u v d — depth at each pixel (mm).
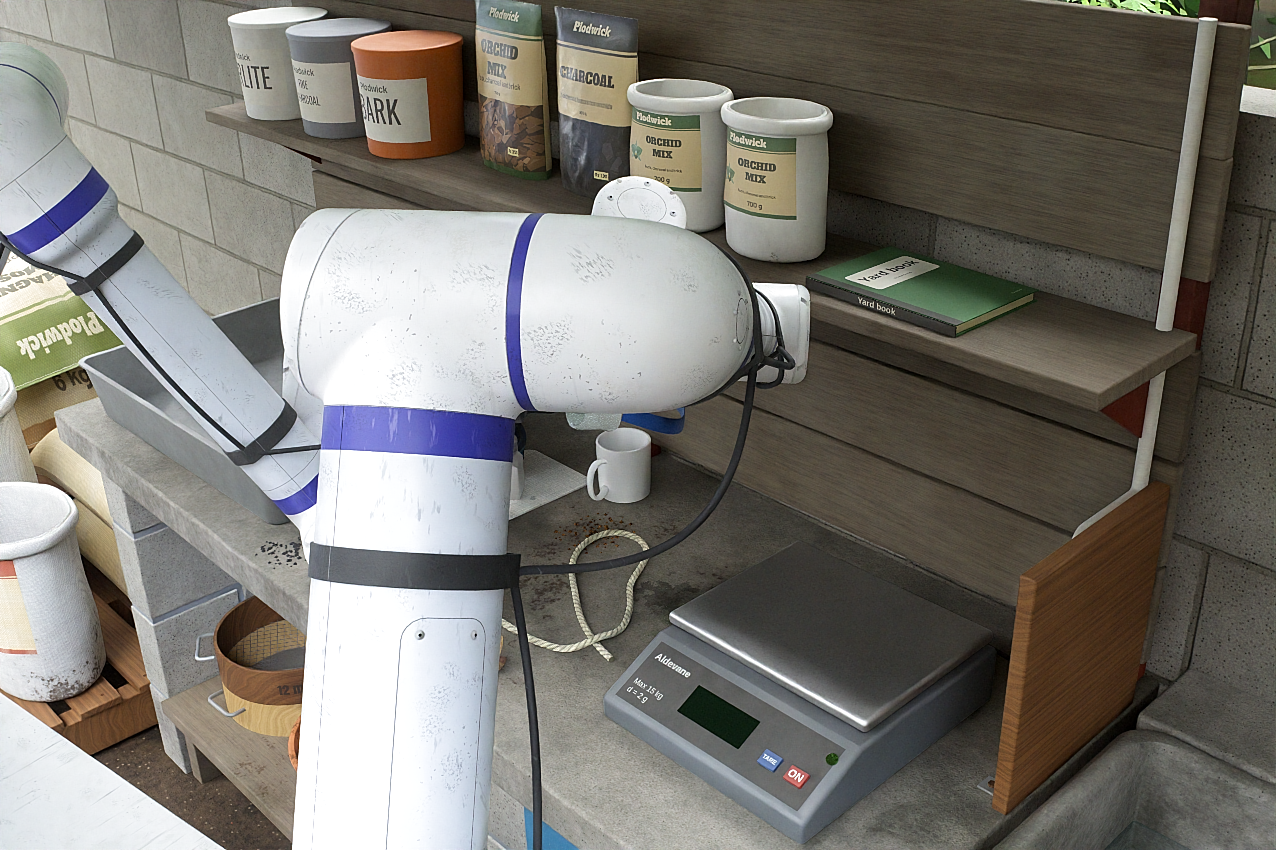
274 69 2327
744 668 1556
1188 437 1522
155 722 2860
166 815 1490
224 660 2509
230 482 2087
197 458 2149
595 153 1843
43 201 1310
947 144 1559
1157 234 1403
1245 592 1530
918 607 1615
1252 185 1375
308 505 1545
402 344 780
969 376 1645
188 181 3266
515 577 837
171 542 2556
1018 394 1600
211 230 3257
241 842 2562
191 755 2702
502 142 1989
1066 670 1437
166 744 2775
